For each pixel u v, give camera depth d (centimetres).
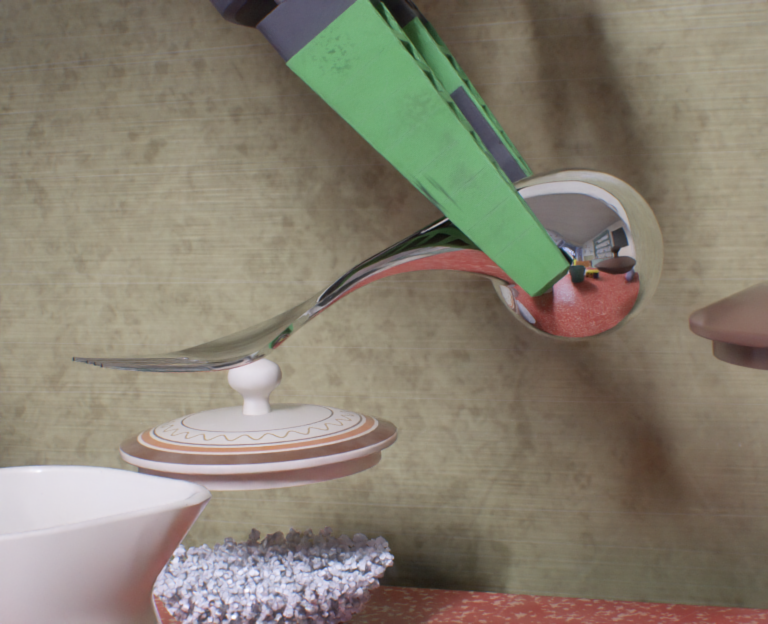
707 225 61.1
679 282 61.7
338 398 67.5
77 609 35.8
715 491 62.2
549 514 64.8
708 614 58.4
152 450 54.6
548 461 64.5
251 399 56.5
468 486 65.9
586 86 62.0
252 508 69.6
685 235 61.4
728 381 61.5
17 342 72.9
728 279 61.0
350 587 54.8
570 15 61.9
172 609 56.0
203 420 56.6
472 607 60.7
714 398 61.8
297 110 66.5
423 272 65.4
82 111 70.2
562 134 62.6
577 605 60.3
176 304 69.7
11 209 72.1
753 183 60.2
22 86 71.1
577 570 64.7
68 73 70.2
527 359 64.3
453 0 63.5
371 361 66.7
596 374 63.4
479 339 64.9
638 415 63.0
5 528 41.1
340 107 43.7
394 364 66.4
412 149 44.1
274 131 67.0
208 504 70.4
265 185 67.5
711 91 60.4
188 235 69.1
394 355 66.3
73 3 69.7
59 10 69.9
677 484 62.8
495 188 44.4
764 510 61.6
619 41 61.4
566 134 62.6
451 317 65.2
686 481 62.6
